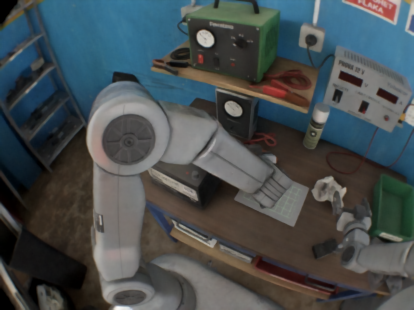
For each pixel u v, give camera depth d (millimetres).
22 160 1708
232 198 848
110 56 1269
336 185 800
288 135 1020
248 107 864
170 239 1596
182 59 804
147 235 1615
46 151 2020
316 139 919
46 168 2029
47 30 1335
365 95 625
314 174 890
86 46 1292
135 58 1188
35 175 1926
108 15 996
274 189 400
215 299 503
